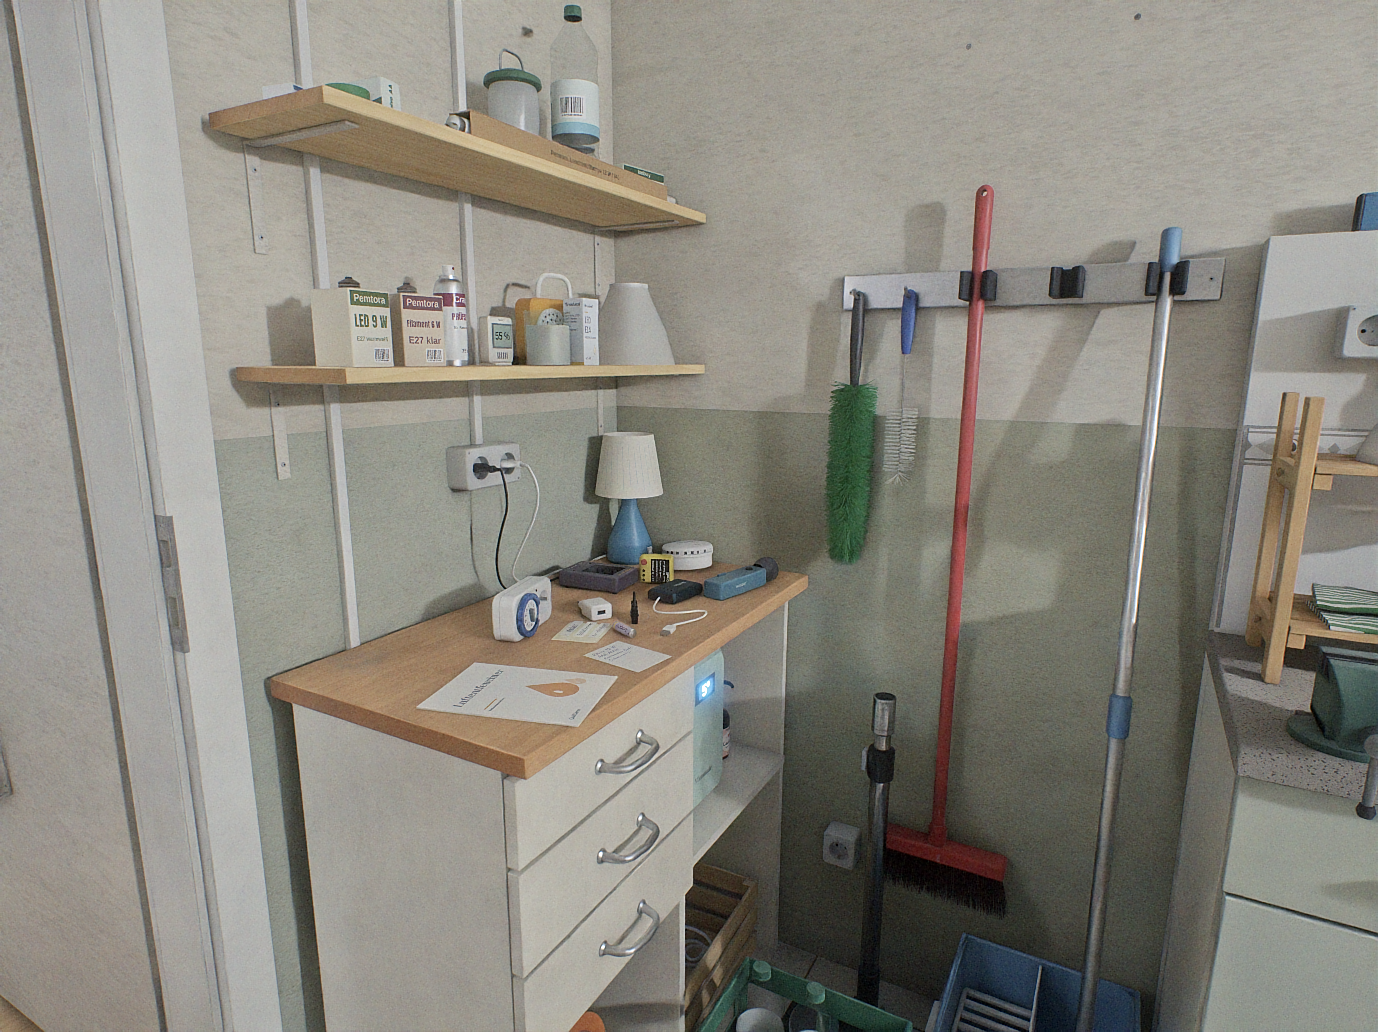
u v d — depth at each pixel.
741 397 1.593
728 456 1.630
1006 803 1.475
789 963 1.715
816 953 1.738
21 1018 1.565
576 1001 1.028
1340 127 1.086
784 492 1.584
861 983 1.511
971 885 1.486
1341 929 0.852
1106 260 1.247
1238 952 0.903
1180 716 1.308
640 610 1.353
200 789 1.003
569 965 1.005
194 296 0.931
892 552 1.497
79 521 1.099
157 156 0.882
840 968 1.701
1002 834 1.489
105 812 1.221
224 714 1.015
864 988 1.508
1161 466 1.259
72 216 0.892
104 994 1.347
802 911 1.737
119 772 1.174
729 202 1.534
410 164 1.091
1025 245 1.298
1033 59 1.248
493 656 1.142
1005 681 1.437
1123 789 1.371
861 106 1.385
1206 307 1.195
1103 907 1.198
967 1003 1.412
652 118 1.581
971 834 1.518
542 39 1.422
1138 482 1.181
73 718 1.218
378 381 0.923
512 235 1.406
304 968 1.179
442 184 1.216
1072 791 1.413
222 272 0.972
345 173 1.105
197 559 0.965
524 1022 0.936
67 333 0.942
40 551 1.173
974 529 1.417
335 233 1.101
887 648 1.535
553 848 0.949
